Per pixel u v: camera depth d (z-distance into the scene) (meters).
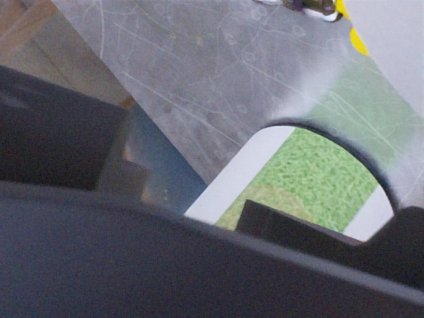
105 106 0.104
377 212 0.450
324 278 0.060
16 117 0.100
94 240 0.059
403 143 0.432
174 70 0.488
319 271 0.060
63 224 0.059
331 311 0.060
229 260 0.060
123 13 0.483
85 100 0.104
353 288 0.060
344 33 0.411
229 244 0.059
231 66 0.463
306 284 0.060
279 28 0.430
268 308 0.060
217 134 0.501
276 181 0.438
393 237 0.113
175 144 0.527
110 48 0.506
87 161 0.099
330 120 0.449
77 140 0.100
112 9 0.486
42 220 0.059
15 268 0.059
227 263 0.060
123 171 0.123
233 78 0.468
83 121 0.101
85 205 0.059
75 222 0.059
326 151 0.448
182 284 0.060
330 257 0.129
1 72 0.103
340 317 0.061
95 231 0.059
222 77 0.472
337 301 0.060
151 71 0.499
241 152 0.467
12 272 0.059
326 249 0.131
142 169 0.152
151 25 0.477
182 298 0.060
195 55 0.473
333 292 0.060
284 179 0.438
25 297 0.060
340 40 0.415
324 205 0.435
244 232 0.171
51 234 0.059
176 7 0.459
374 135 0.439
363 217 0.444
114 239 0.059
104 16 0.492
